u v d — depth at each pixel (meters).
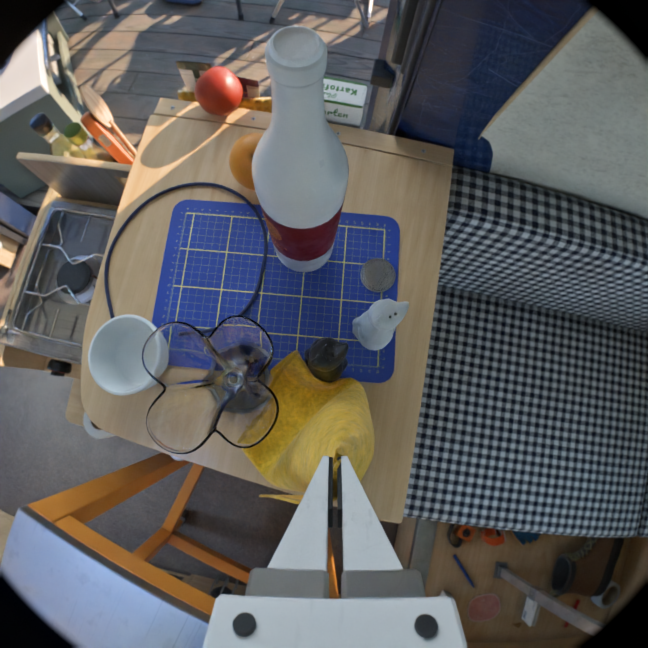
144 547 0.953
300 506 0.141
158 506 1.306
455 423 0.726
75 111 1.475
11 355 0.592
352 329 0.439
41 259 0.607
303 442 0.270
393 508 0.403
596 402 0.745
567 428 0.734
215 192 0.469
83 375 0.417
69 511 0.410
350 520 0.134
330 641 0.080
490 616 1.056
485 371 0.751
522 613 1.062
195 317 0.434
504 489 0.705
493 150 0.489
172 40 1.729
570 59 0.312
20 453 1.312
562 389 0.748
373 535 0.127
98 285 0.439
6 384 1.361
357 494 0.148
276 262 0.452
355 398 0.334
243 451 0.404
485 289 0.739
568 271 0.585
